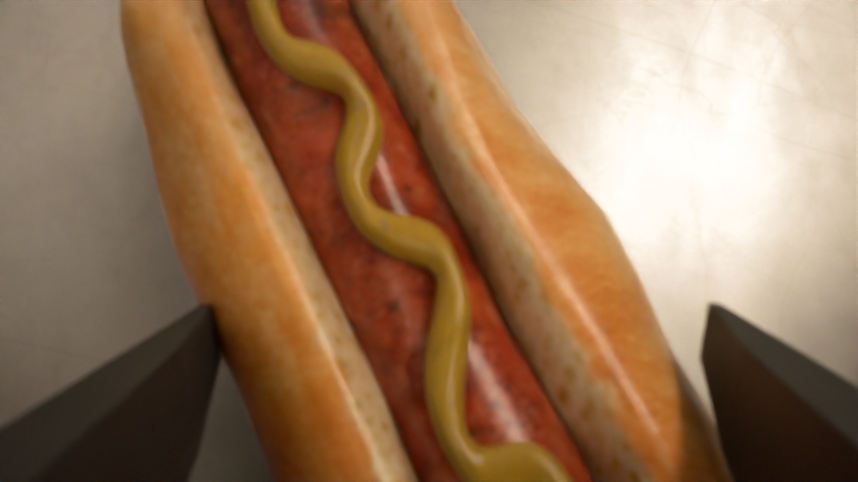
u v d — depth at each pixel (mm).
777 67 182
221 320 123
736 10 185
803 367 103
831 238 172
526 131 129
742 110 178
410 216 119
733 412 113
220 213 120
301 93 123
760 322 166
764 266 169
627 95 177
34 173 161
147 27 126
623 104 176
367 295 118
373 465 109
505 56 177
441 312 111
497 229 119
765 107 179
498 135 123
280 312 115
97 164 162
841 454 88
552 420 116
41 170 161
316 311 114
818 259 171
